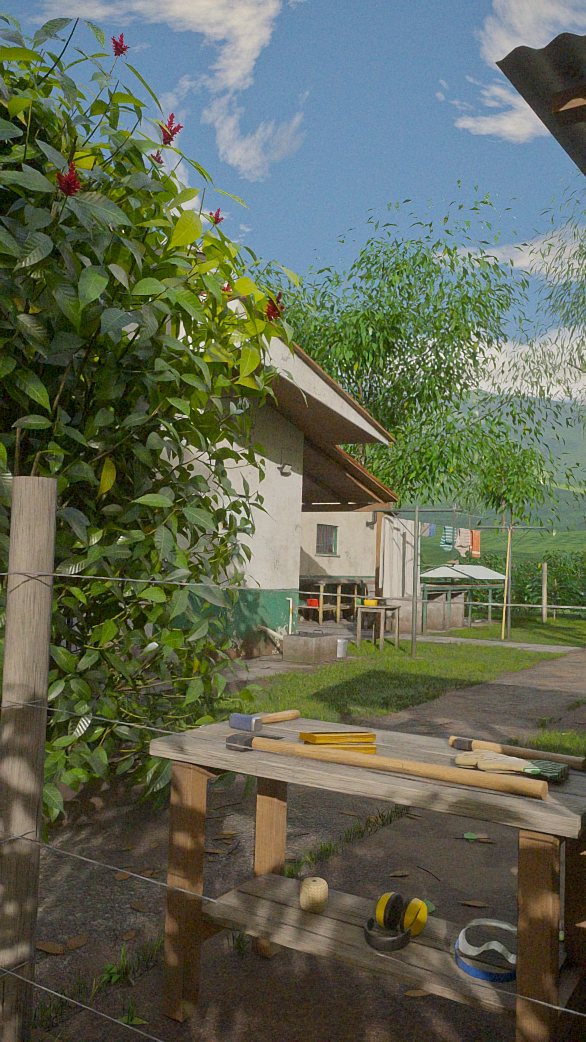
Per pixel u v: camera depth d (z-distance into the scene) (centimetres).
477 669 933.0
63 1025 204.4
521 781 172.2
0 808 176.0
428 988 181.2
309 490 1366.4
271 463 1046.1
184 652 433.4
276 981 229.2
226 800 400.0
